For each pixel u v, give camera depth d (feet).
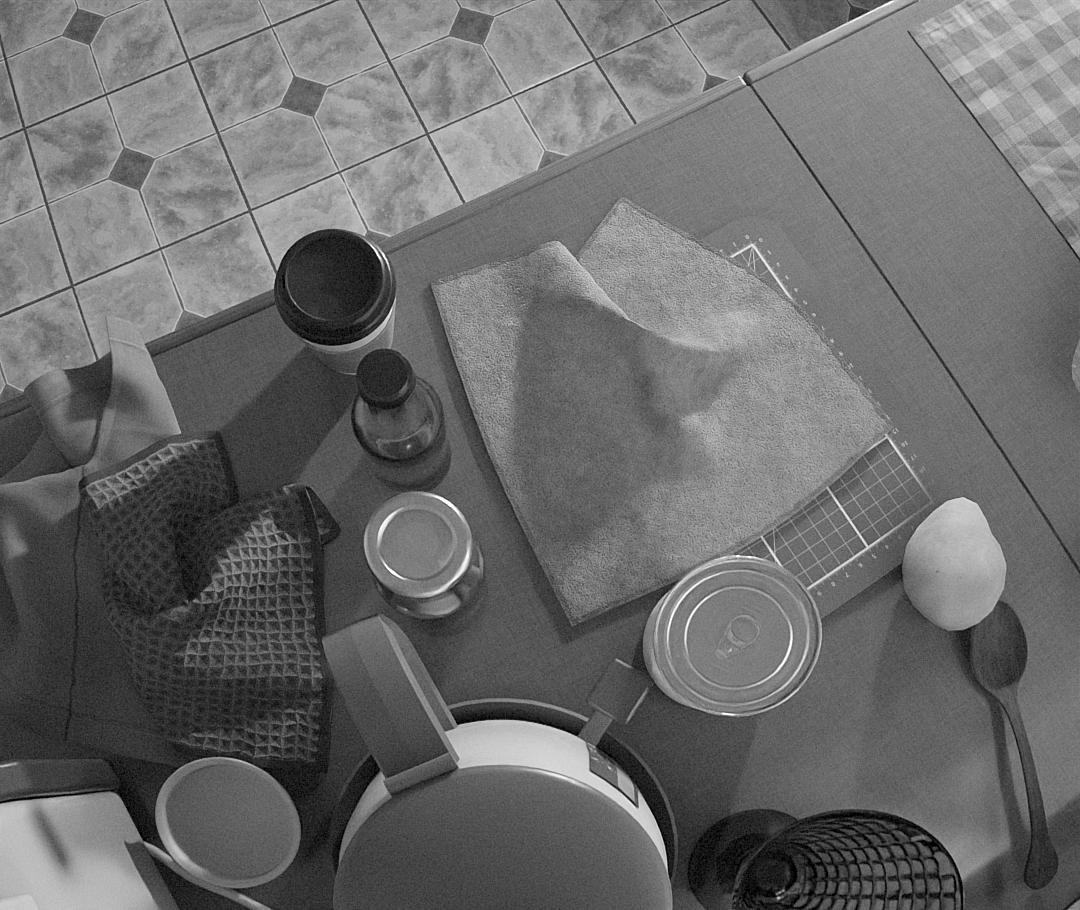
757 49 6.184
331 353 1.982
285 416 2.142
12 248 5.393
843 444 2.104
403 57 6.111
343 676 1.272
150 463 2.004
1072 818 1.632
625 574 1.972
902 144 2.518
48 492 1.943
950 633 1.892
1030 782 1.640
